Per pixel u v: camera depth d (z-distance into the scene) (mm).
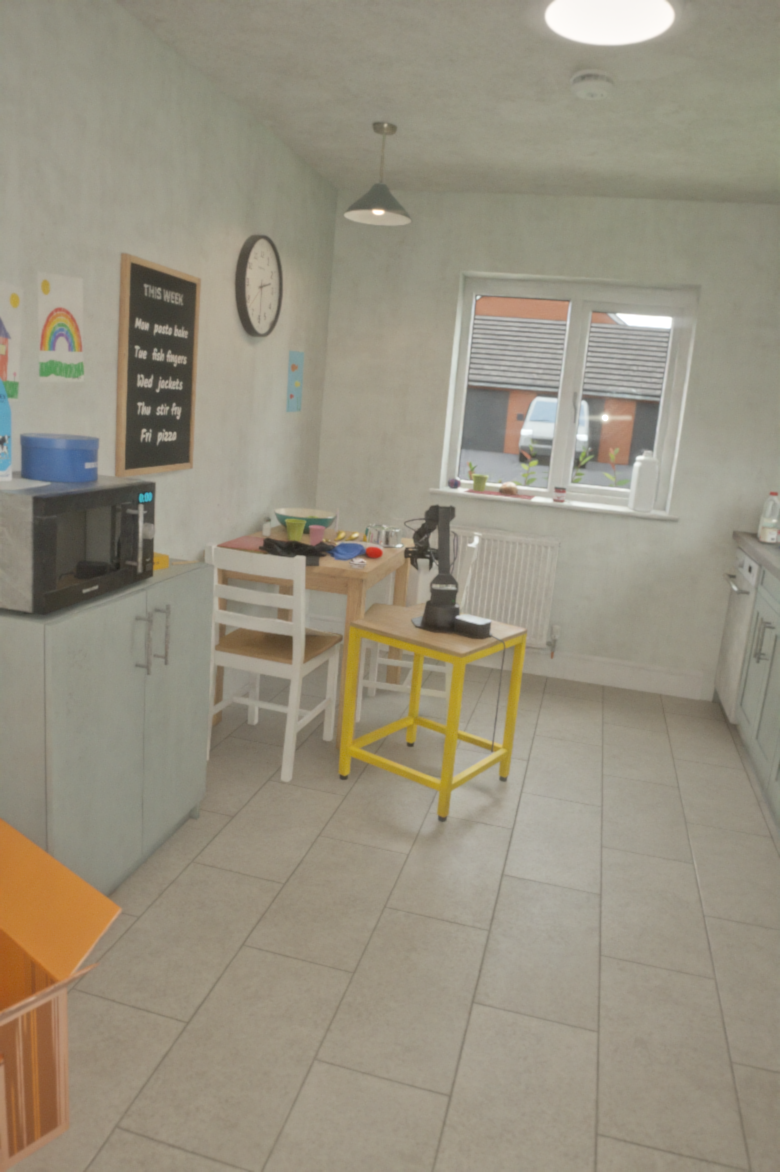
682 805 3103
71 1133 1512
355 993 1967
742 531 4145
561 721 3870
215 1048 1757
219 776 3027
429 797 3007
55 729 1843
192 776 2582
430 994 1985
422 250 4295
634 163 3449
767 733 3083
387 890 2405
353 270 4405
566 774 3297
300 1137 1555
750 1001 2038
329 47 2553
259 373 3697
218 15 2380
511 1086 1721
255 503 3854
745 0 2017
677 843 2813
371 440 4548
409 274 4334
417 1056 1785
